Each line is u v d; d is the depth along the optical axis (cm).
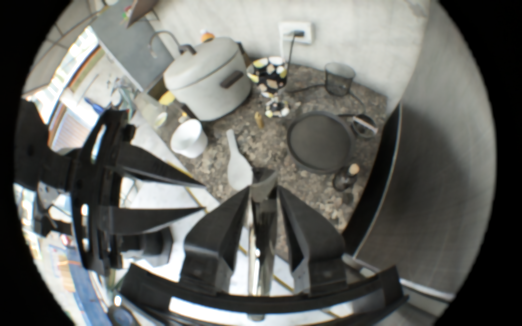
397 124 25.6
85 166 6.3
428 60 8.7
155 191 46.9
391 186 18.7
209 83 33.0
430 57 7.7
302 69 49.1
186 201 41.4
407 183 13.5
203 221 7.4
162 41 90.7
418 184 10.5
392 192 17.3
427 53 8.4
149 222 7.6
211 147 43.3
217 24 51.9
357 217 27.9
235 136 42.6
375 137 30.6
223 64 31.4
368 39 23.8
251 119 43.8
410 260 5.8
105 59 179.0
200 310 25.1
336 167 29.1
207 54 29.2
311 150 32.8
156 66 102.7
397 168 18.9
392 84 29.1
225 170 38.5
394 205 14.8
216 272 5.2
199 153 43.1
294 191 31.5
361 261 14.6
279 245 27.3
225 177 37.6
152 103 74.0
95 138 7.5
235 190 35.3
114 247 7.2
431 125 9.9
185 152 39.5
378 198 22.0
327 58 40.4
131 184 173.2
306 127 35.7
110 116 9.0
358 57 31.6
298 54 47.0
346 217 25.8
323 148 32.1
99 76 190.6
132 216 7.0
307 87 43.3
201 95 35.4
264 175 13.0
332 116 34.8
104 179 7.5
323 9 24.5
